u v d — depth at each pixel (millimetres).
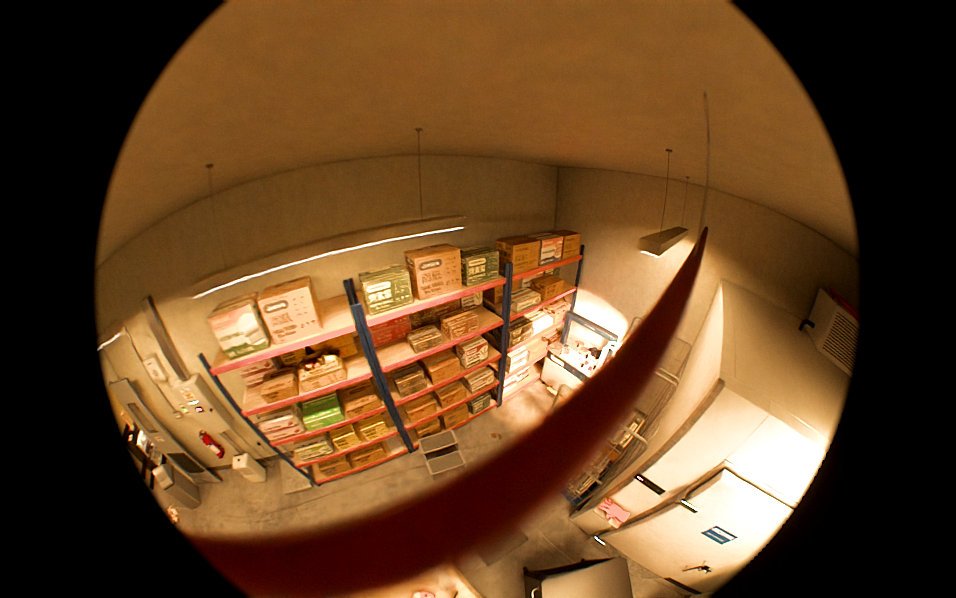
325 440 1702
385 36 216
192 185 483
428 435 2508
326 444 1673
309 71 246
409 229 1098
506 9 168
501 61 347
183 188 430
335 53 221
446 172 2113
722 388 527
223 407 1291
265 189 1213
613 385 110
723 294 1230
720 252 1503
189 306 954
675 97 299
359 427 2122
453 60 342
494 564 1173
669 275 2095
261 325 1162
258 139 478
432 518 55
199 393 986
